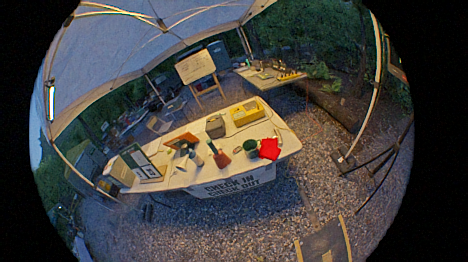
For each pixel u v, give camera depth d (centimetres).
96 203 190.4
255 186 72.5
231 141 76.3
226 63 663.5
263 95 251.8
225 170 61.1
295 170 105.4
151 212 123.8
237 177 58.9
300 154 115.8
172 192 112.2
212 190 68.3
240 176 58.5
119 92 1293.4
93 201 207.8
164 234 95.2
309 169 97.4
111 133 391.0
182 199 126.7
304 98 183.6
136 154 64.4
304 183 90.0
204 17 150.1
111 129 369.3
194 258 64.8
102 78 100.7
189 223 102.9
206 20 162.3
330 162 87.0
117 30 59.9
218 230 88.8
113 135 397.8
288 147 54.7
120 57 114.4
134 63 179.5
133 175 88.6
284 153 53.4
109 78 114.0
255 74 166.9
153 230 100.8
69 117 45.5
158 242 84.6
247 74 181.3
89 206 190.4
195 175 66.3
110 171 63.7
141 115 345.4
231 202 110.0
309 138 123.5
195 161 65.0
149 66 236.8
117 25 52.1
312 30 1123.3
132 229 103.5
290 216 73.0
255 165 56.1
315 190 77.6
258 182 68.2
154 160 97.1
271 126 71.3
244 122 81.8
